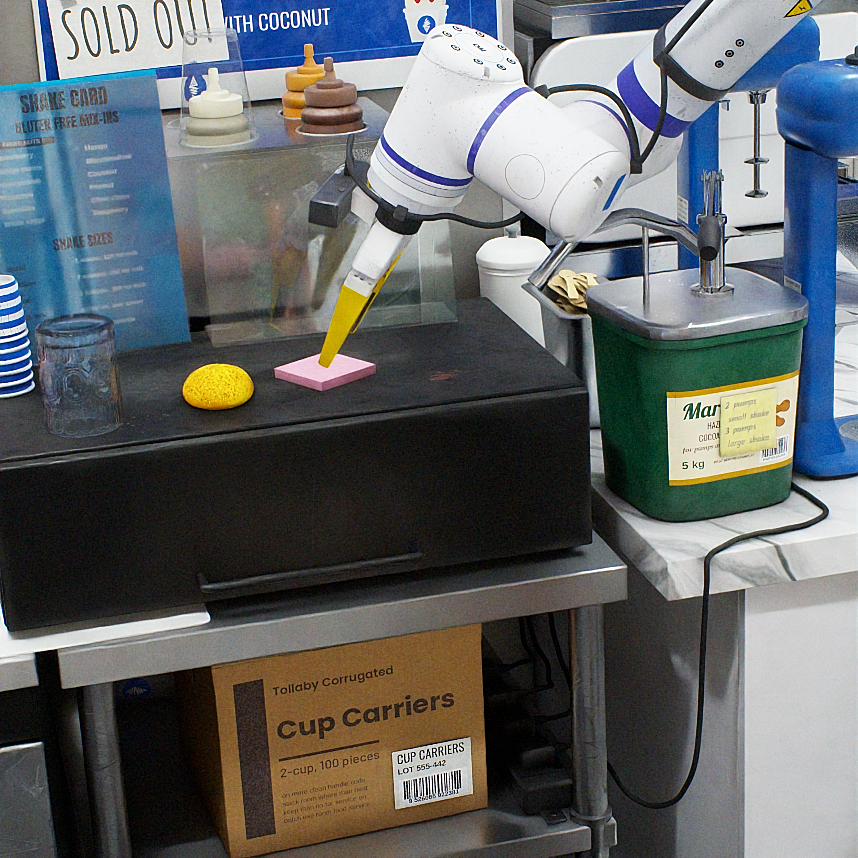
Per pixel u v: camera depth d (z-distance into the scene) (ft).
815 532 7.100
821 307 7.453
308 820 7.415
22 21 8.300
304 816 7.405
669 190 9.276
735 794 7.469
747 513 7.291
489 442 6.954
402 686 7.366
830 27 9.235
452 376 7.169
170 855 7.429
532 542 7.113
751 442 7.185
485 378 7.137
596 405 8.133
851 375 8.666
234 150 7.769
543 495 7.068
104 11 8.349
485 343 7.519
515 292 8.761
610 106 6.682
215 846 7.472
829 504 7.333
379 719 7.375
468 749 7.524
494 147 6.456
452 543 7.034
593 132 6.502
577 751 7.415
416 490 6.938
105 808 6.964
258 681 7.185
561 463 7.048
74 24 8.331
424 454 6.905
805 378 7.534
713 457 7.160
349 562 6.846
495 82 6.479
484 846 7.391
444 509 6.987
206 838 7.528
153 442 6.714
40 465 6.571
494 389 7.020
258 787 7.310
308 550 6.903
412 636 7.316
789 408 7.223
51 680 8.817
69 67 8.372
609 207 6.581
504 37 8.835
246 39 8.534
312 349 7.551
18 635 6.793
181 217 7.803
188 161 7.744
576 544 7.160
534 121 6.437
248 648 6.841
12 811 6.815
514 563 7.180
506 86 6.497
